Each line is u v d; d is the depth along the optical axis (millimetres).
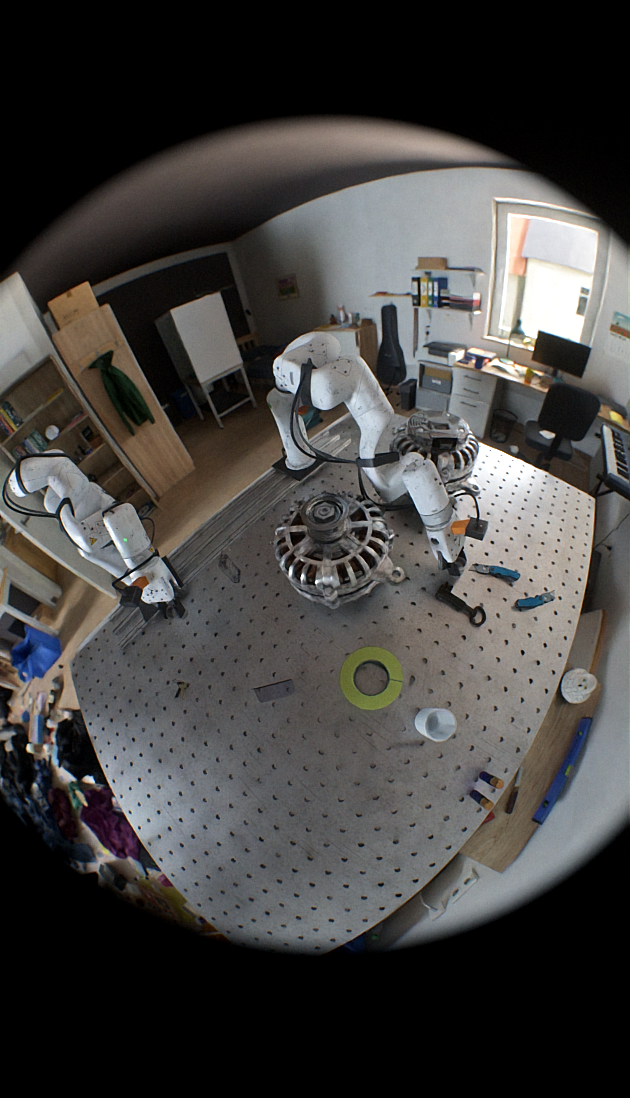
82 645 668
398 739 439
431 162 746
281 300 3288
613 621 802
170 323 2572
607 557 1109
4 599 1224
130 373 1757
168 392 3686
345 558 506
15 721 1112
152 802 370
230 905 205
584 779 409
